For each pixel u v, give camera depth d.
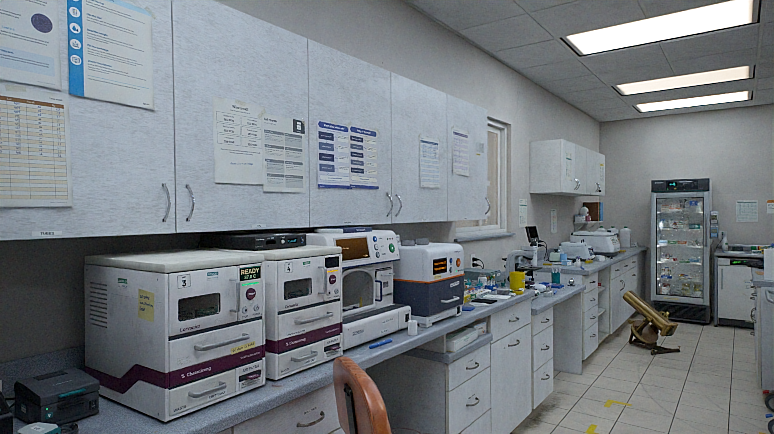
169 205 1.435
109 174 1.332
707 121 6.590
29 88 1.187
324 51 2.013
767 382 3.646
